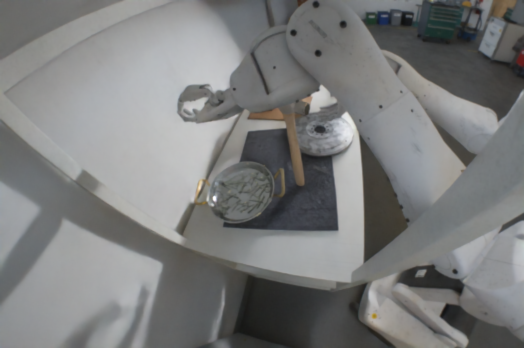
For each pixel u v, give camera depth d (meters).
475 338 0.660
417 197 0.176
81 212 0.290
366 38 0.160
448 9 2.807
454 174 0.157
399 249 0.169
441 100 0.337
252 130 0.861
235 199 0.632
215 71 0.743
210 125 0.750
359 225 0.505
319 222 0.531
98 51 0.294
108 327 0.300
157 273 0.485
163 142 0.521
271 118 0.887
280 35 0.213
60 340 0.189
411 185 0.178
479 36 3.794
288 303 1.111
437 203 0.111
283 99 0.236
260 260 0.493
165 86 0.504
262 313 1.090
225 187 0.672
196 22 0.582
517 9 3.313
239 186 0.664
